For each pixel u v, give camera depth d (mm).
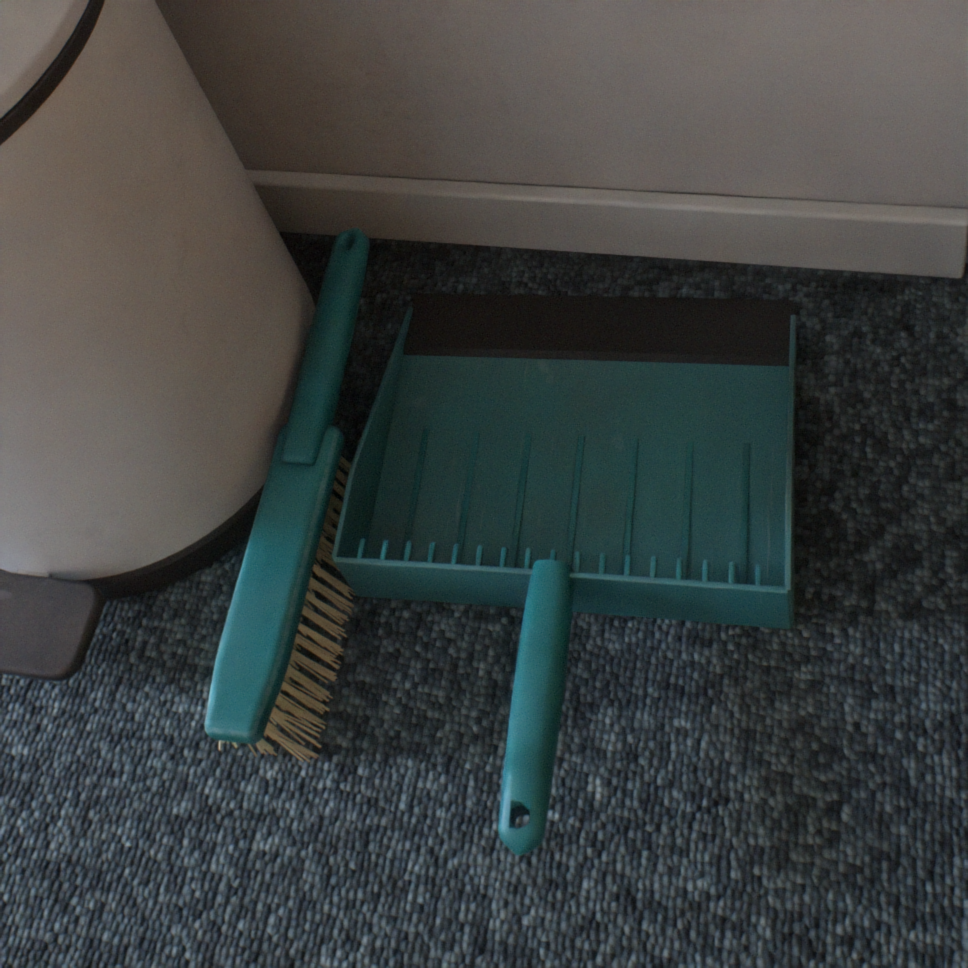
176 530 773
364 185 874
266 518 749
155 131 634
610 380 820
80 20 572
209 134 699
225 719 694
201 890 711
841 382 797
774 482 767
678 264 862
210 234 691
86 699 779
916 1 667
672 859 677
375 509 804
